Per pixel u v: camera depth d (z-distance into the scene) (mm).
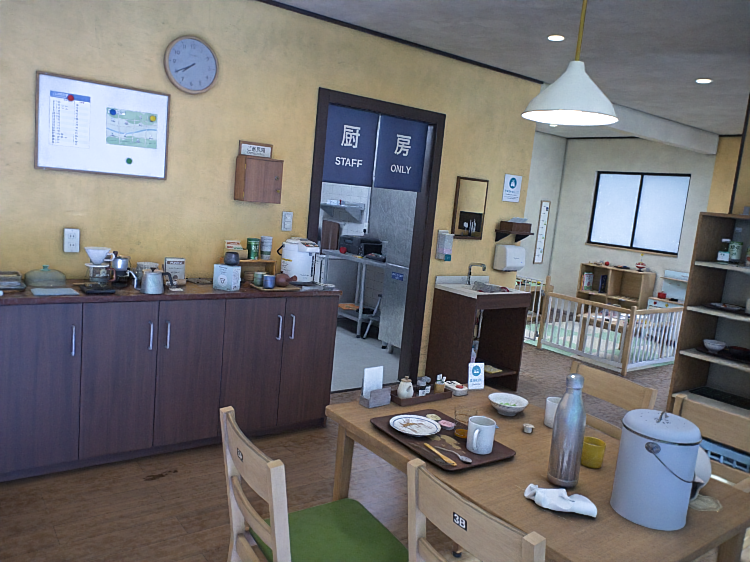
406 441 1801
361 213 6913
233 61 3480
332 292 3555
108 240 3241
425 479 1446
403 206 5298
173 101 3320
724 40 3473
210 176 3514
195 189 3475
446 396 2242
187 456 3165
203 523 2566
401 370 4794
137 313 2911
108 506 2625
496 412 2149
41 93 2934
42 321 2670
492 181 4916
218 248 3618
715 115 5830
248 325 3275
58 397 2763
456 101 4540
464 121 4623
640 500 1450
